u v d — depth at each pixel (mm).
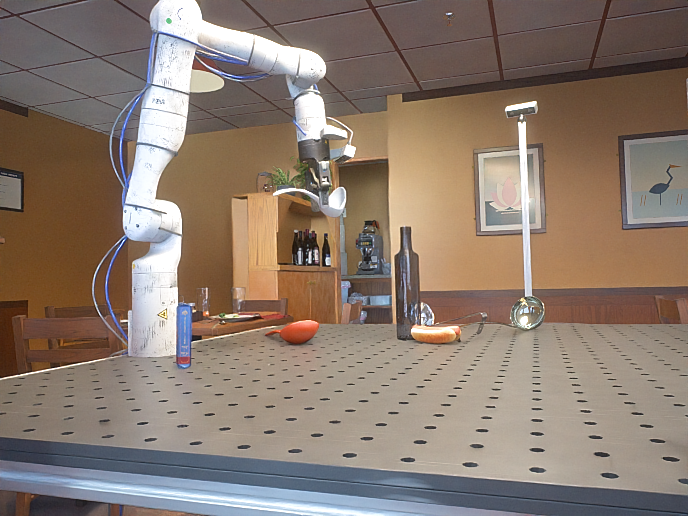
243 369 958
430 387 760
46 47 3444
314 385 795
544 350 1108
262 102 4614
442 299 4310
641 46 3648
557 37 3482
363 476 441
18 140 4524
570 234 4044
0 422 620
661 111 3889
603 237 3976
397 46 3570
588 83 4041
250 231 3948
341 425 572
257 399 709
